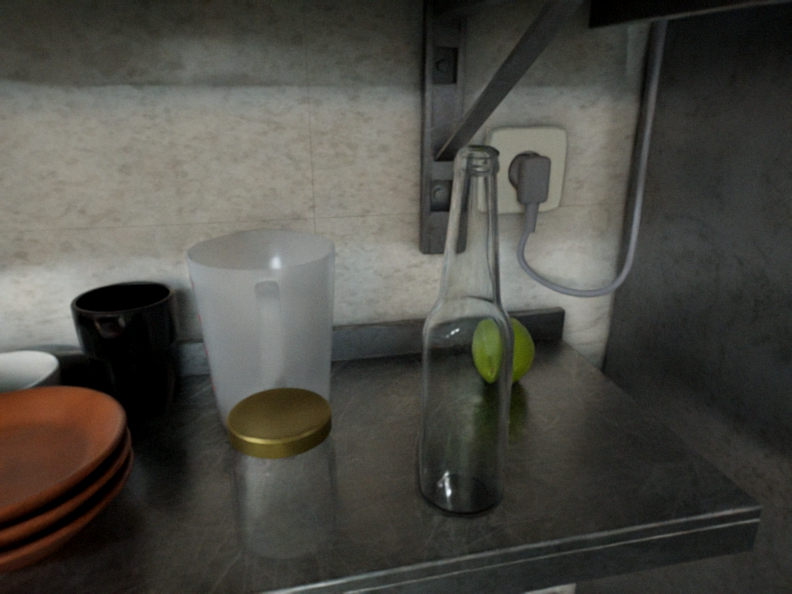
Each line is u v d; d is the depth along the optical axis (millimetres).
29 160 507
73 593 345
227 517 402
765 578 500
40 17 475
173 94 515
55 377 500
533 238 641
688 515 406
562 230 646
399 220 600
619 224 659
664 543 407
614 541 395
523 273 653
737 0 392
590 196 639
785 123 446
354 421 513
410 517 402
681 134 553
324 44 528
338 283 608
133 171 528
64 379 565
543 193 585
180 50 505
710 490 431
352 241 596
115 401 420
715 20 505
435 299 639
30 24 476
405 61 549
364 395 555
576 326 693
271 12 510
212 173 544
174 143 528
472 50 559
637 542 400
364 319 628
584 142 616
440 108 556
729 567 539
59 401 435
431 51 536
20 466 382
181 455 468
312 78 535
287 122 543
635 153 622
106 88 502
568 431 500
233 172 547
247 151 544
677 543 409
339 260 600
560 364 617
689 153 545
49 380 491
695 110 534
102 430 407
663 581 634
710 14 510
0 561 326
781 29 445
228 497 421
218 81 519
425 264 623
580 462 460
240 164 546
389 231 601
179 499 419
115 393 497
